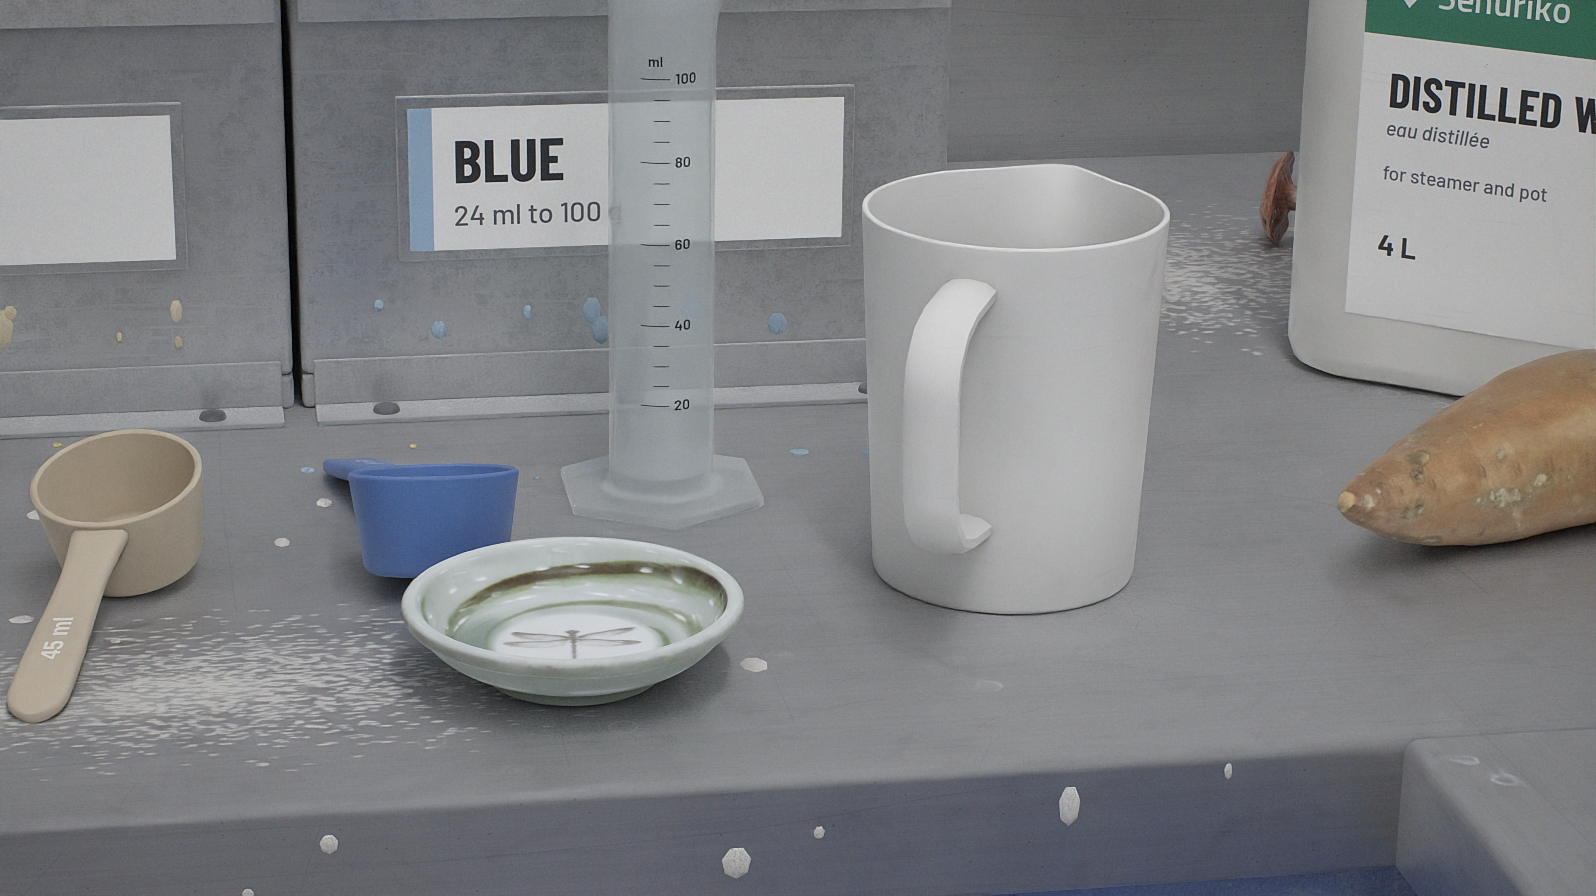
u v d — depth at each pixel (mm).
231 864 910
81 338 1187
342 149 1181
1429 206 1217
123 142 1166
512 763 935
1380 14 1205
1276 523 1117
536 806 919
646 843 929
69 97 1159
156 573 1037
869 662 1004
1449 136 1206
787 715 968
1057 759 944
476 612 1005
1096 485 1032
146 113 1164
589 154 1195
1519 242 1205
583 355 1218
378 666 996
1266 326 1317
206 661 998
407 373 1209
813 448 1178
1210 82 1548
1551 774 939
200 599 1042
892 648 1015
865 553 1086
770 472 1155
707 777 929
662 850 930
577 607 1015
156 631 1018
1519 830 906
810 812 934
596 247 1207
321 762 934
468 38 1176
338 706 969
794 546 1091
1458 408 1092
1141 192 1058
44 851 899
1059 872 953
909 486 991
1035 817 946
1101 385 1019
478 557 1015
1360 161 1224
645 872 931
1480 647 1022
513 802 918
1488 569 1082
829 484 1145
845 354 1235
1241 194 1496
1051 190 1085
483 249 1200
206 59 1163
